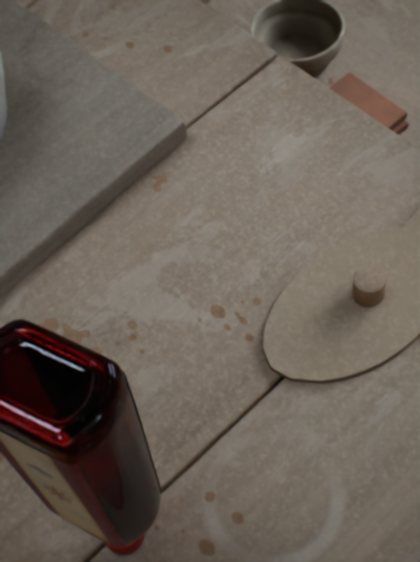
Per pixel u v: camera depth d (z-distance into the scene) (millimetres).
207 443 508
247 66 642
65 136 602
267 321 538
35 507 498
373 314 534
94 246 579
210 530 483
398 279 544
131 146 593
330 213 575
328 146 601
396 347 522
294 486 491
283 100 624
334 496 486
